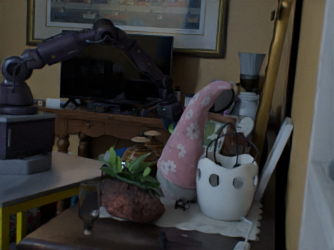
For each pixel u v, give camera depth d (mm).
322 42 590
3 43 3396
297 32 1495
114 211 975
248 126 1880
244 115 2282
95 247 829
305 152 688
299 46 1246
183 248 850
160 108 1710
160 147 1355
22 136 1426
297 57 1305
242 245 843
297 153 876
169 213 1035
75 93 2985
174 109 1664
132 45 1524
